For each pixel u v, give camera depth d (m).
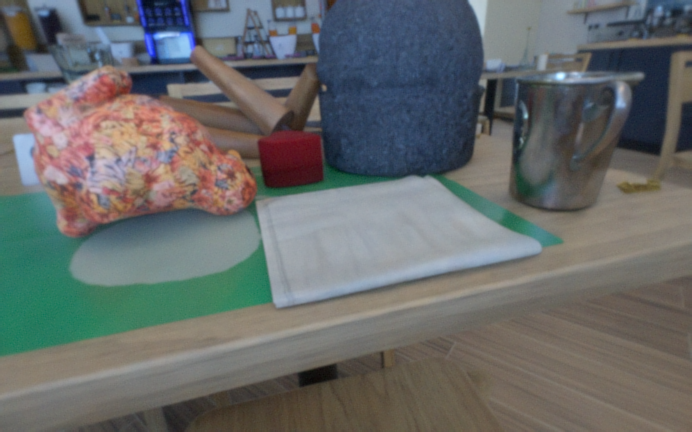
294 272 0.203
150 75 3.714
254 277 0.209
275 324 0.171
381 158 0.361
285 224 0.265
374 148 0.358
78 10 3.297
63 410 0.150
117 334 0.171
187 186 0.255
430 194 0.303
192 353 0.158
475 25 0.343
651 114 2.945
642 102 2.997
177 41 3.382
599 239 0.230
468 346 1.150
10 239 0.276
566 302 0.212
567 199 0.265
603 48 3.263
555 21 4.492
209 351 0.159
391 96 0.333
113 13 3.518
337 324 0.172
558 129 0.247
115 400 0.155
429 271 0.194
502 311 0.200
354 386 0.482
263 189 0.357
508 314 0.202
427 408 0.446
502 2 4.500
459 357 1.110
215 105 0.492
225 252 0.239
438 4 0.315
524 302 0.202
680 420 0.888
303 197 0.315
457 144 0.366
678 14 2.772
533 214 0.271
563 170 0.256
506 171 0.373
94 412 0.155
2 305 0.196
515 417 0.918
